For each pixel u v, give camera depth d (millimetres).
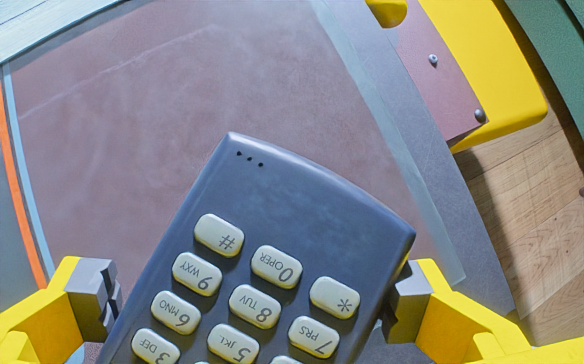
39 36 248
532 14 827
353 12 277
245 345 92
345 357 94
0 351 66
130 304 94
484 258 252
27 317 77
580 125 831
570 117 1012
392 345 237
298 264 98
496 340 80
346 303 96
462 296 96
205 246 101
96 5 256
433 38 342
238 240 98
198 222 99
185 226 99
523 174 961
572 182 973
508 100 486
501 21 513
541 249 928
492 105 482
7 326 72
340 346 95
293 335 93
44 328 82
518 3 853
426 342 101
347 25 274
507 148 969
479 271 250
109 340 91
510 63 498
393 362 235
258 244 100
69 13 253
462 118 329
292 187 104
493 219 930
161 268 96
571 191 967
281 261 97
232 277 97
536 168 968
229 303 95
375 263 101
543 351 67
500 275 250
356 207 104
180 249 98
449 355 95
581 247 940
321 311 97
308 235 101
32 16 251
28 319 77
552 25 782
